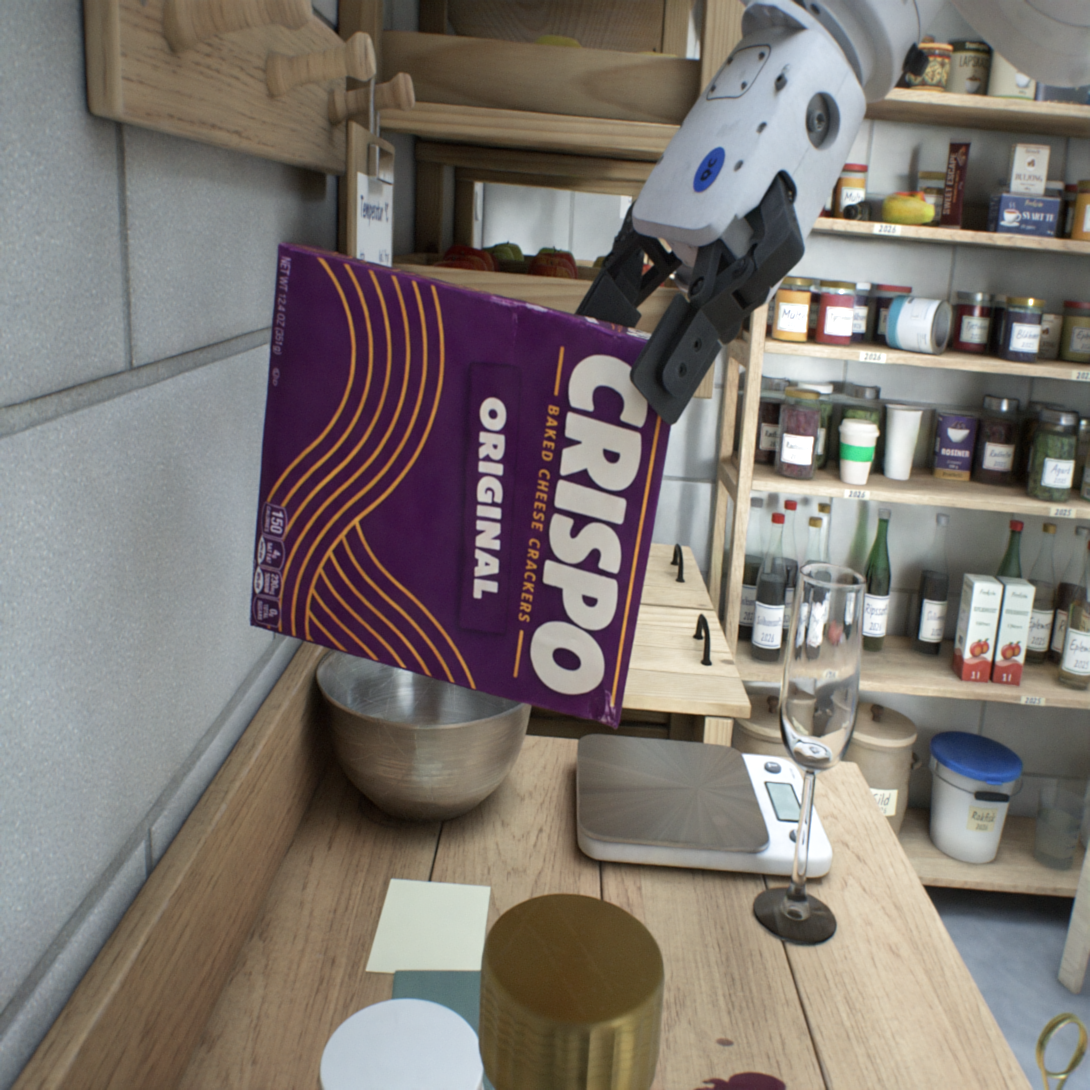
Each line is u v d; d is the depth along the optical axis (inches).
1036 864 102.02
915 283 99.00
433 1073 17.12
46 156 16.48
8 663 16.10
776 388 95.48
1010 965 94.15
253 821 27.38
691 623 72.17
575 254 98.57
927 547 104.65
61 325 17.25
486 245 98.43
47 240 16.64
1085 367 91.36
